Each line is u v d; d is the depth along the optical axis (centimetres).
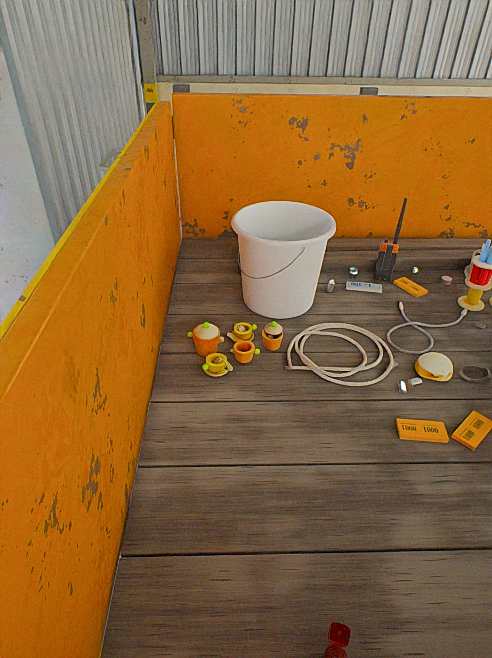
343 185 168.5
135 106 463.0
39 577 45.8
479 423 101.2
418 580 74.6
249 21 444.2
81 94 298.6
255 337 127.2
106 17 353.5
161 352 121.2
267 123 154.4
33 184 223.3
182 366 116.7
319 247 121.4
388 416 103.9
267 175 165.4
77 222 68.6
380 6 439.8
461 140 159.8
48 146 243.9
